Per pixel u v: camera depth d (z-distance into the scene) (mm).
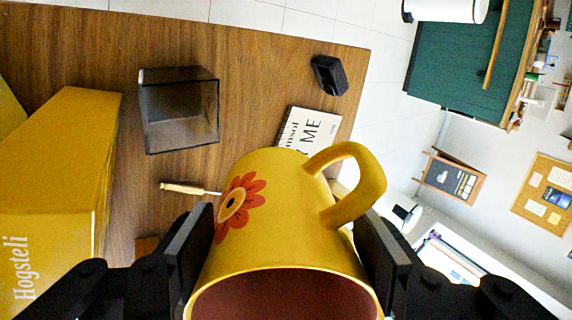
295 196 104
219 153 331
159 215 306
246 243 78
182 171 308
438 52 1778
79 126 149
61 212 80
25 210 73
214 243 90
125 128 256
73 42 209
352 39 1541
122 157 262
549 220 1849
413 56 2019
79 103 184
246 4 1092
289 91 367
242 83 320
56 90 211
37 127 129
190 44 271
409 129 2485
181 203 320
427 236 2728
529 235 2006
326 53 388
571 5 1733
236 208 104
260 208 97
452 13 1444
